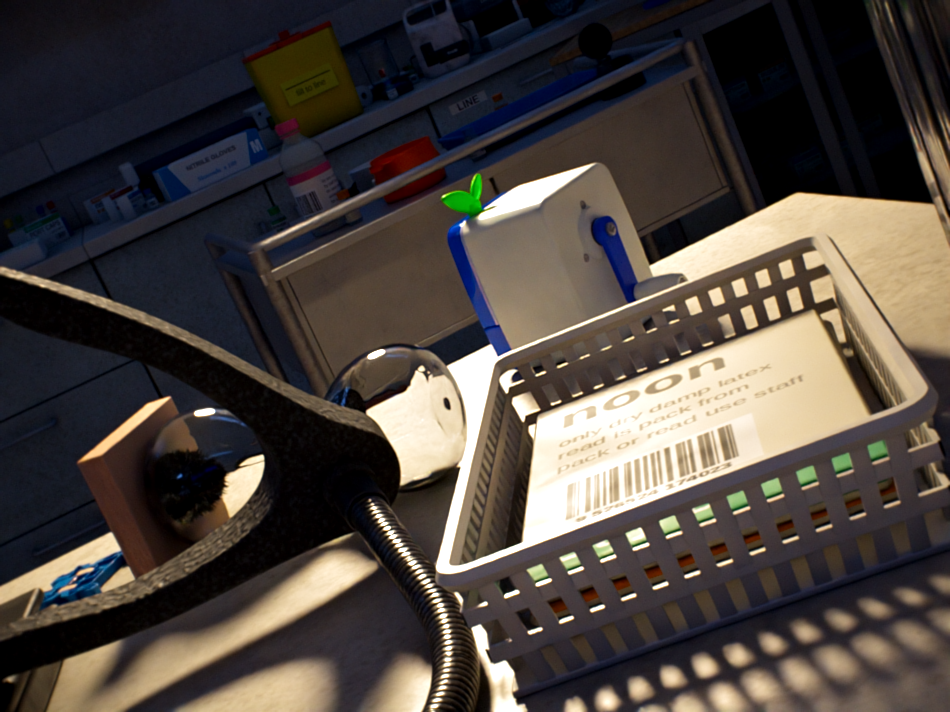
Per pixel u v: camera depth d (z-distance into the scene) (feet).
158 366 2.010
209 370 2.029
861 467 1.508
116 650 2.318
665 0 10.175
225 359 2.053
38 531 11.001
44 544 11.024
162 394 11.071
